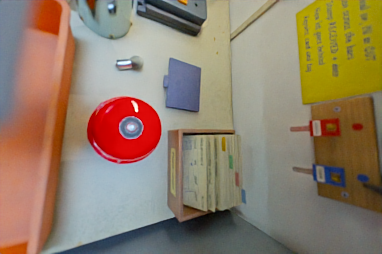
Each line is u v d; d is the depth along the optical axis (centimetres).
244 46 35.9
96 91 23.0
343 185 17.3
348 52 19.4
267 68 30.2
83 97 22.1
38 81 19.5
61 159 20.3
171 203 25.1
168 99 27.4
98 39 23.7
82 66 22.4
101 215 22.1
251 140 33.2
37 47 19.7
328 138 20.1
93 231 21.5
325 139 20.4
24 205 18.0
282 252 22.7
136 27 26.9
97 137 18.5
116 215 23.1
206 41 34.9
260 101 31.4
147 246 24.2
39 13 17.3
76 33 22.3
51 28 19.4
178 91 28.6
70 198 20.5
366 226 17.7
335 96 20.4
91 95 22.7
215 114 34.5
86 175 21.6
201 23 30.9
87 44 22.9
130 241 25.4
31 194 18.4
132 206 24.3
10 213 17.4
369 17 17.9
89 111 22.4
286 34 26.9
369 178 16.8
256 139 32.0
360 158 17.4
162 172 27.2
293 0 26.0
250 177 33.1
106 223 22.3
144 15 27.2
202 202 23.4
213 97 34.6
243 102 35.6
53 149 16.5
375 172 16.4
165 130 28.1
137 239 25.9
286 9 27.1
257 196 31.4
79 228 20.7
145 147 20.9
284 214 26.3
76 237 20.5
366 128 17.1
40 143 19.1
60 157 19.7
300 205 24.1
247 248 23.6
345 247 19.3
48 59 20.2
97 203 22.0
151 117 21.6
